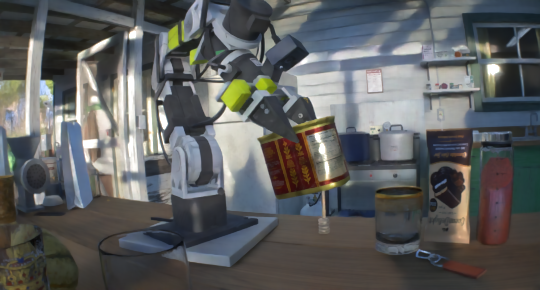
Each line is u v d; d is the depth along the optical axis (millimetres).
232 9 397
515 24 2463
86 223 652
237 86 359
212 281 390
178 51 588
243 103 372
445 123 2827
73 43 3890
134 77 2617
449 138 450
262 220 629
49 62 4534
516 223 469
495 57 5430
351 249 484
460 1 2666
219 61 438
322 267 424
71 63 4993
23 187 724
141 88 2697
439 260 382
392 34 2995
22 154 711
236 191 2989
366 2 3072
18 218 633
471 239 446
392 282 353
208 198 542
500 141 394
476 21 2619
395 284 346
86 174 908
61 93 5521
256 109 384
